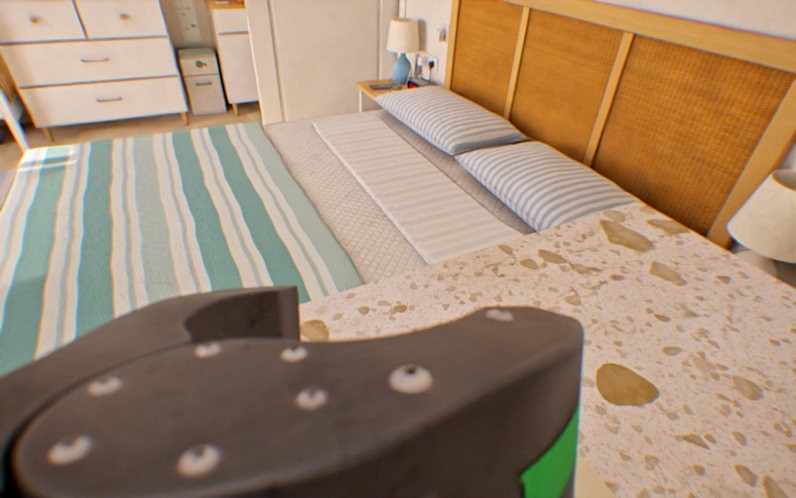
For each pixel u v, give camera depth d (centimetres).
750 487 42.5
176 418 5.7
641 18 131.5
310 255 121.1
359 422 5.6
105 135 318.8
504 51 190.6
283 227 131.4
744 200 118.2
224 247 122.3
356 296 61.7
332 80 275.7
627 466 43.7
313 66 265.7
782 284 68.0
